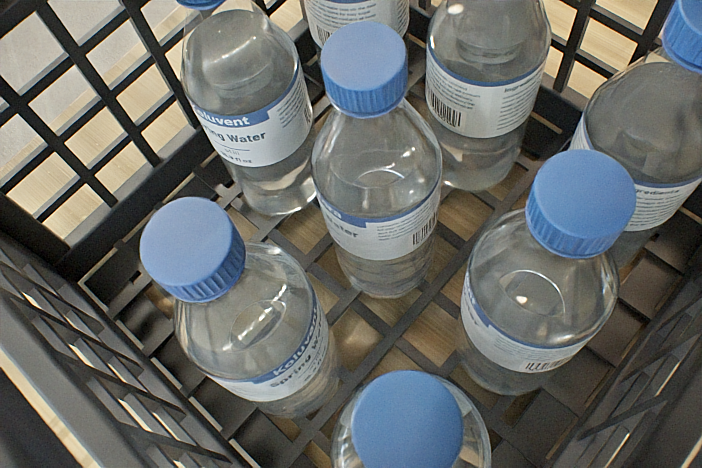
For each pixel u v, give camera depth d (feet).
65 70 1.104
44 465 0.440
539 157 1.493
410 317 1.342
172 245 0.710
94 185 1.327
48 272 1.281
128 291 1.426
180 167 1.500
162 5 2.636
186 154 1.488
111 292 1.447
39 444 0.465
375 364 1.312
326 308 1.408
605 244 0.702
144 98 1.689
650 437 0.624
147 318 1.415
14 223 1.206
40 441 0.471
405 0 1.259
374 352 1.319
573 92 1.418
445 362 1.297
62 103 2.479
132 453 0.662
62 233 1.548
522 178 1.447
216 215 0.720
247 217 1.476
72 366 0.809
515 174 1.496
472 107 1.134
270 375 0.914
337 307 1.365
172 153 1.454
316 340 0.986
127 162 1.613
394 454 0.600
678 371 0.790
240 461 1.186
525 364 0.985
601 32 1.636
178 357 1.373
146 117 1.332
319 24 1.265
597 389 1.286
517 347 0.916
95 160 1.301
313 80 1.623
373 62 0.785
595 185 0.691
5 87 1.030
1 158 2.401
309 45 1.609
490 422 1.243
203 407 1.325
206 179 1.528
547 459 1.209
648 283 1.340
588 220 0.676
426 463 0.594
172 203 0.732
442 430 0.605
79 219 1.559
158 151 1.460
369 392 0.625
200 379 1.330
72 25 2.639
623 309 1.323
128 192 1.423
